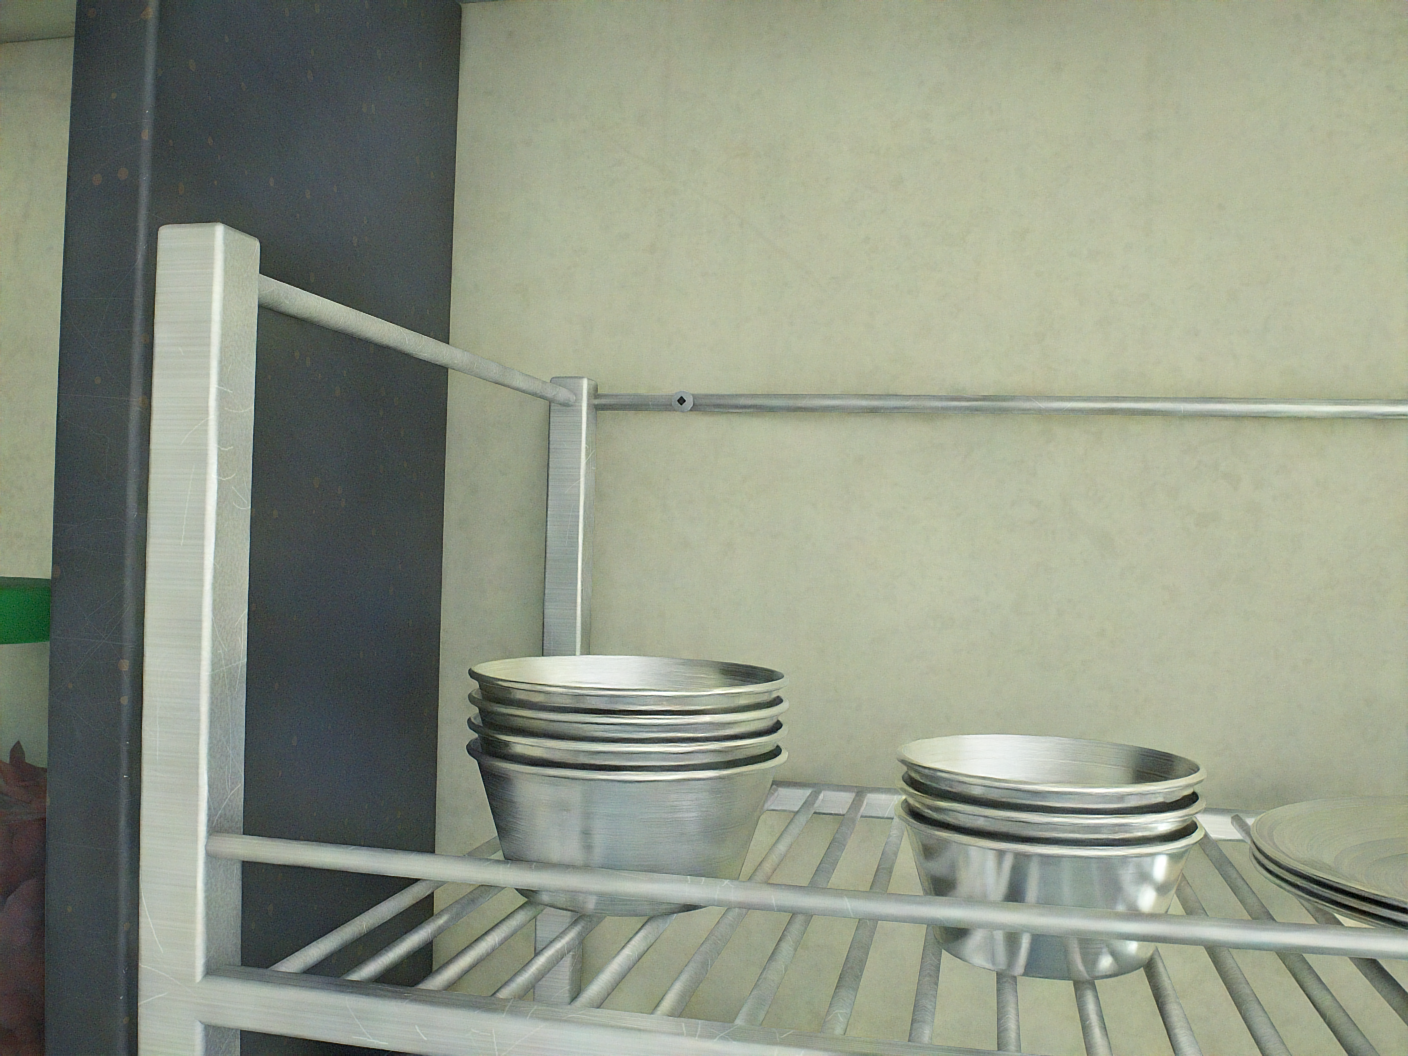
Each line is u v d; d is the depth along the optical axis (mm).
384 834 550
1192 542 541
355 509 518
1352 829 421
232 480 304
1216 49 541
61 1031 385
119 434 382
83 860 383
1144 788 299
